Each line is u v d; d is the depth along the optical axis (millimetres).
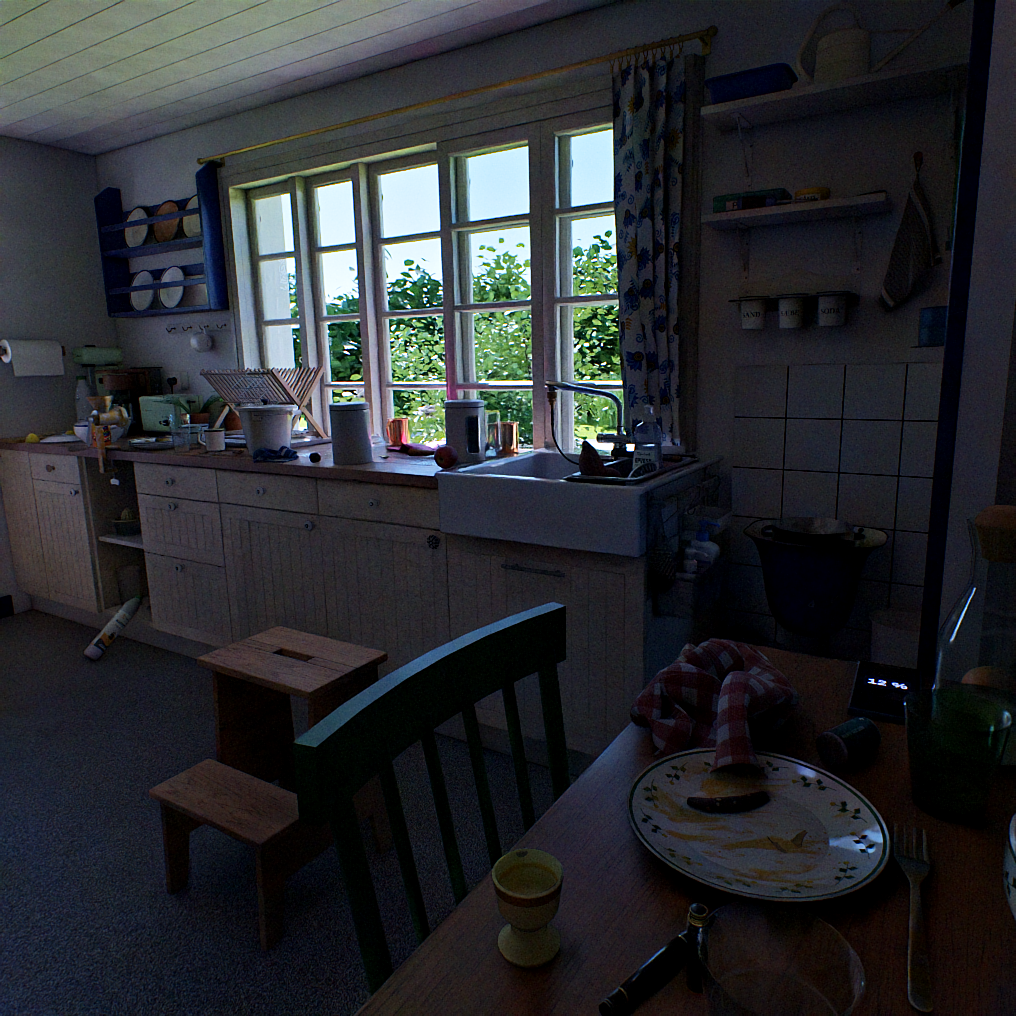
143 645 3127
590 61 2212
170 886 1638
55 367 3509
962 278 844
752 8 2042
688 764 708
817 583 1975
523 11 2278
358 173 2849
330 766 605
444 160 2600
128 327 3814
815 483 2162
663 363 2260
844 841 600
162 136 3420
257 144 2990
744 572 2320
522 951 498
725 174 2153
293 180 3031
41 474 3255
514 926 493
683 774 696
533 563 1961
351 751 634
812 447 2149
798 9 1984
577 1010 461
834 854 587
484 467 2175
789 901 549
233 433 2983
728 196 2028
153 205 3527
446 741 2280
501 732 2189
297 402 2879
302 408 2888
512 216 2498
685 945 497
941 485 891
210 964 1450
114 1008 1355
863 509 2106
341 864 626
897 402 2014
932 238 1890
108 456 2928
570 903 552
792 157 2053
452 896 1619
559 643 907
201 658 1679
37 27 2310
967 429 867
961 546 891
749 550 2299
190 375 3615
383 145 2719
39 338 3564
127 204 3643
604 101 2258
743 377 2218
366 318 2953
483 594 2068
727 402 2264
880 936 514
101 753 2255
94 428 3035
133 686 2726
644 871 584
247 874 1704
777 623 2293
